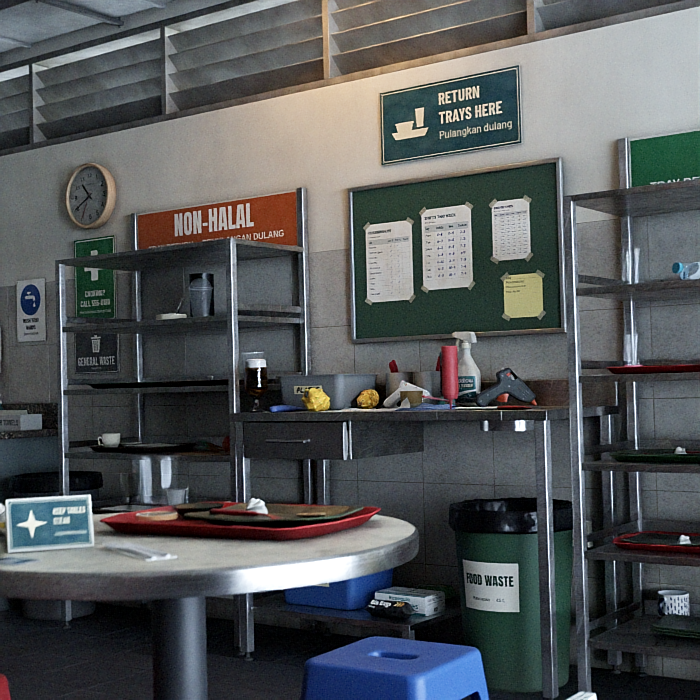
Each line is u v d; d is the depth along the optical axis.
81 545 1.685
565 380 3.981
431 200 4.308
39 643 4.530
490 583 3.651
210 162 4.981
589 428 3.946
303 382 4.269
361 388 4.280
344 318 4.555
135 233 5.200
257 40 4.887
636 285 3.371
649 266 3.829
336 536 1.742
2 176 5.805
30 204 5.676
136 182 5.245
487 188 4.170
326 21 4.623
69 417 5.494
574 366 3.478
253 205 4.802
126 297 5.275
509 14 4.159
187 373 5.048
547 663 3.456
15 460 5.319
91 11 5.110
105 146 5.367
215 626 4.766
